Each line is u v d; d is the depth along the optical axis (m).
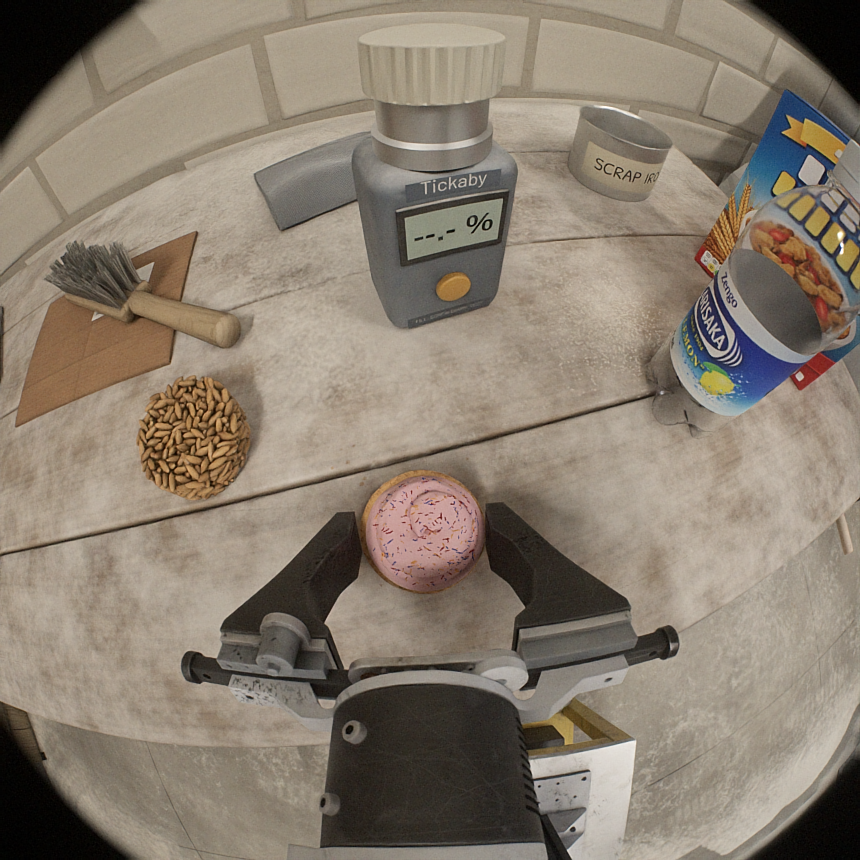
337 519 0.185
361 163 0.175
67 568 0.203
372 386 0.260
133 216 0.357
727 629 0.941
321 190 0.315
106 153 0.303
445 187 0.173
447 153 0.155
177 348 0.274
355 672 0.099
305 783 0.777
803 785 0.612
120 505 0.225
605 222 0.332
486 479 0.238
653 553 0.221
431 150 0.153
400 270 0.217
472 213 0.192
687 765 0.771
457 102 0.129
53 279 0.240
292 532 0.224
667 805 0.715
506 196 0.188
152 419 0.211
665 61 0.366
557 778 0.442
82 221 0.372
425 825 0.053
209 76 0.287
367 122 0.410
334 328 0.277
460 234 0.203
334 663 0.125
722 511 0.230
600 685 0.110
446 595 0.213
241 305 0.292
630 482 0.238
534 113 0.428
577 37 0.341
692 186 0.380
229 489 0.233
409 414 0.253
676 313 0.292
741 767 0.731
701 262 0.313
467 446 0.247
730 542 0.221
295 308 0.286
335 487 0.235
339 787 0.066
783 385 0.270
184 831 0.622
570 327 0.281
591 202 0.344
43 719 0.677
